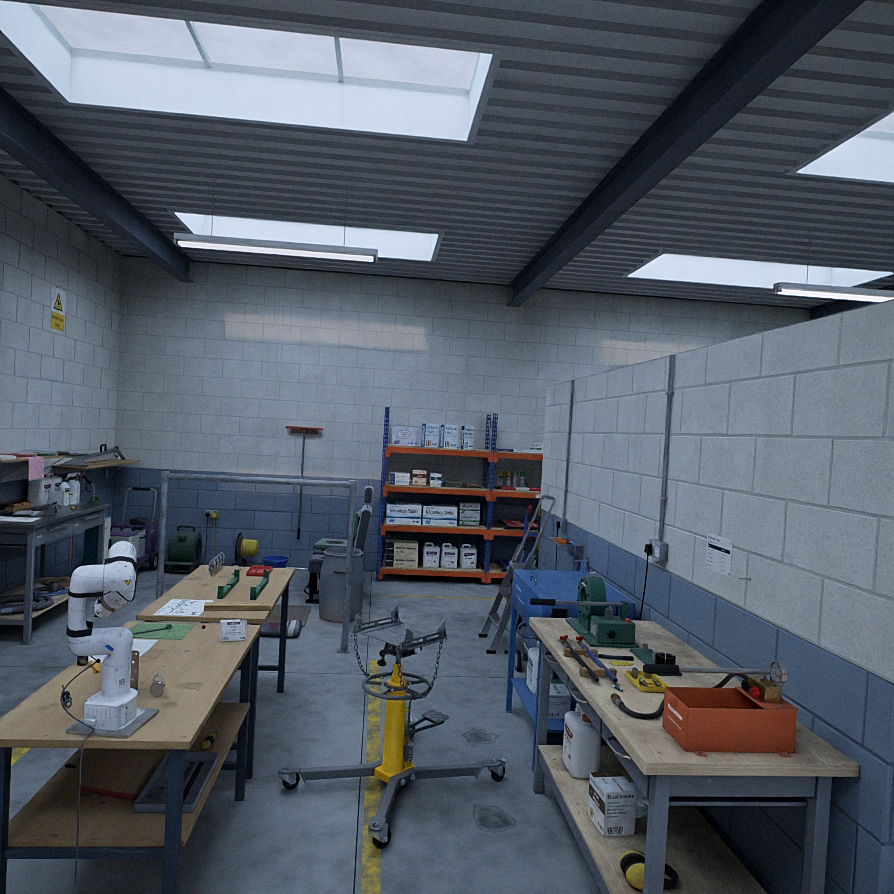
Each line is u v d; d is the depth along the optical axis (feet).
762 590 8.348
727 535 9.240
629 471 12.978
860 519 6.725
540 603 9.902
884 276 22.981
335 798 10.558
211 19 10.391
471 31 10.524
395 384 27.417
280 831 9.624
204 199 19.131
